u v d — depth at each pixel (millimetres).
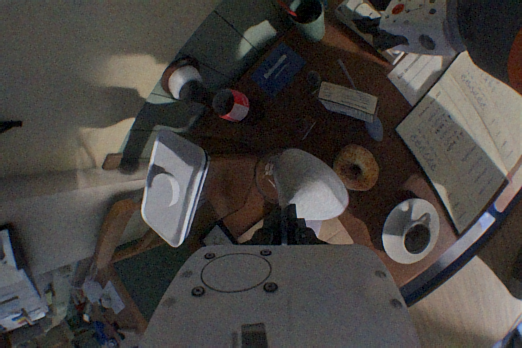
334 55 413
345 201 262
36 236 313
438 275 382
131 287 735
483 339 251
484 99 257
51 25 138
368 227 418
